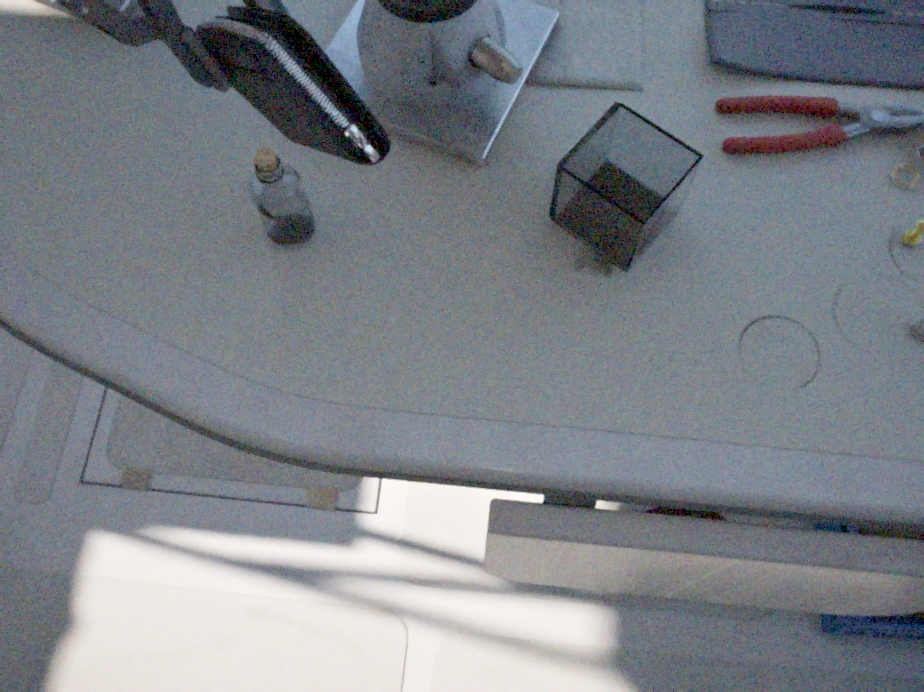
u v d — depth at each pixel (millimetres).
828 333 660
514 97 731
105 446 1375
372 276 681
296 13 784
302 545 1314
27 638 1262
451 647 1255
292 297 674
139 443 1375
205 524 1327
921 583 648
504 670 1242
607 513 642
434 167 719
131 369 652
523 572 808
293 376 649
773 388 643
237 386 647
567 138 730
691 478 618
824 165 718
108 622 1270
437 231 696
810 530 637
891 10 777
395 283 678
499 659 1248
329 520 1328
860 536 634
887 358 652
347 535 1319
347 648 1255
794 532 635
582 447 627
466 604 1279
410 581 1291
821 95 746
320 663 1247
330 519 1329
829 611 846
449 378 648
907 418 633
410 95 712
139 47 770
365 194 710
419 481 632
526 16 764
